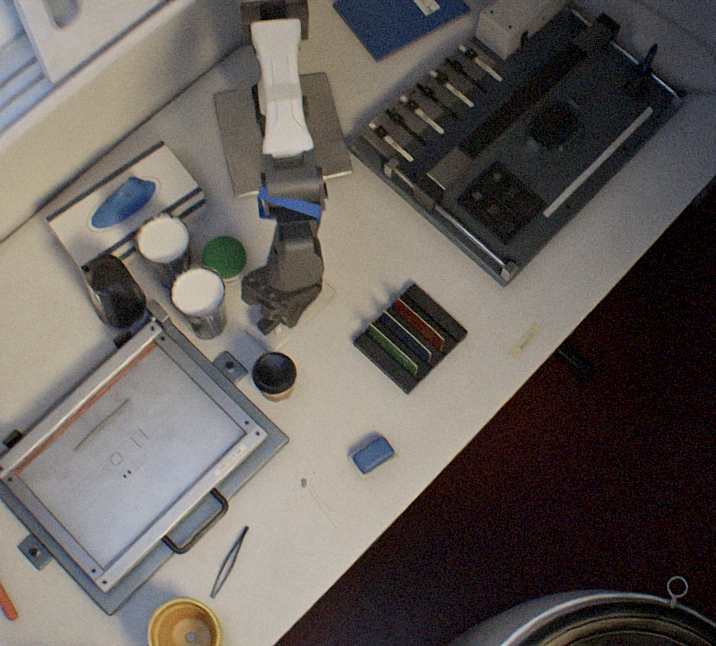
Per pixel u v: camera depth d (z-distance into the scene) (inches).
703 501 96.06
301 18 55.14
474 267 70.57
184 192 66.93
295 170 53.88
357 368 66.81
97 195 66.08
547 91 72.59
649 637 54.64
